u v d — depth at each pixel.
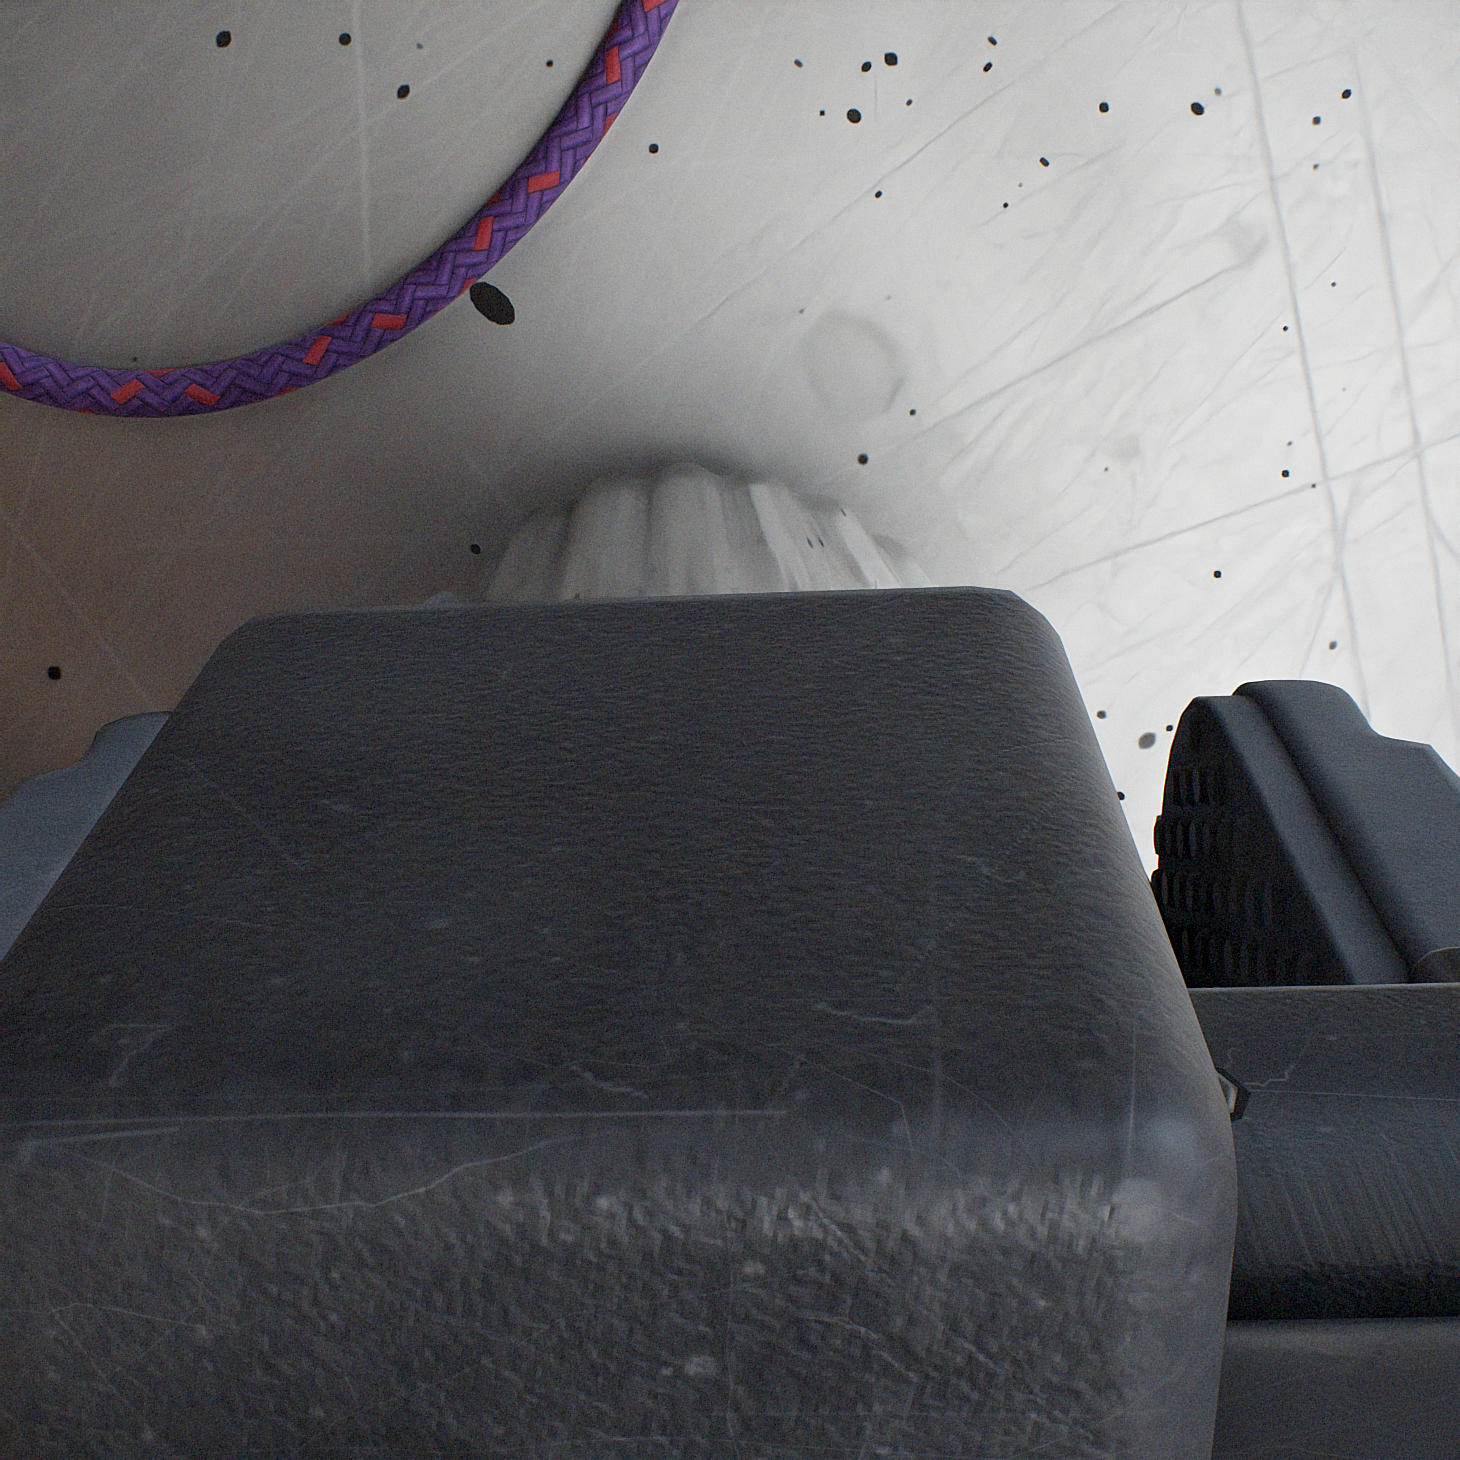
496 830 0.055
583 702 0.063
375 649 0.069
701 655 0.066
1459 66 0.204
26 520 0.227
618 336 0.218
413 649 0.069
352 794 0.058
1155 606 0.221
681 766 0.058
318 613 0.074
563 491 0.222
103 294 0.220
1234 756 0.124
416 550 0.225
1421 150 0.207
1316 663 0.222
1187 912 0.140
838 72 0.209
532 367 0.219
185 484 0.225
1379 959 0.099
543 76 0.211
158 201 0.217
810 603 0.070
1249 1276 0.069
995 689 0.062
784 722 0.061
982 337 0.215
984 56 0.207
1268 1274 0.069
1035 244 0.212
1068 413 0.217
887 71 0.209
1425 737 0.223
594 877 0.052
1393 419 0.214
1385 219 0.209
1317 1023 0.082
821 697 0.062
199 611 0.229
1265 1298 0.069
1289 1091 0.078
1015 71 0.208
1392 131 0.207
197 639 0.229
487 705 0.064
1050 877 0.050
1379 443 0.215
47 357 0.219
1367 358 0.213
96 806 0.127
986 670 0.063
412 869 0.054
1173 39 0.206
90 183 0.217
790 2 0.207
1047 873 0.051
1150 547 0.220
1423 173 0.207
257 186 0.216
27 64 0.214
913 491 0.220
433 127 0.213
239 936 0.051
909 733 0.059
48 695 0.232
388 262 0.217
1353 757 0.120
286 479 0.224
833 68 0.209
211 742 0.063
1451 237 0.209
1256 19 0.205
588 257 0.216
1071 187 0.210
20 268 0.220
